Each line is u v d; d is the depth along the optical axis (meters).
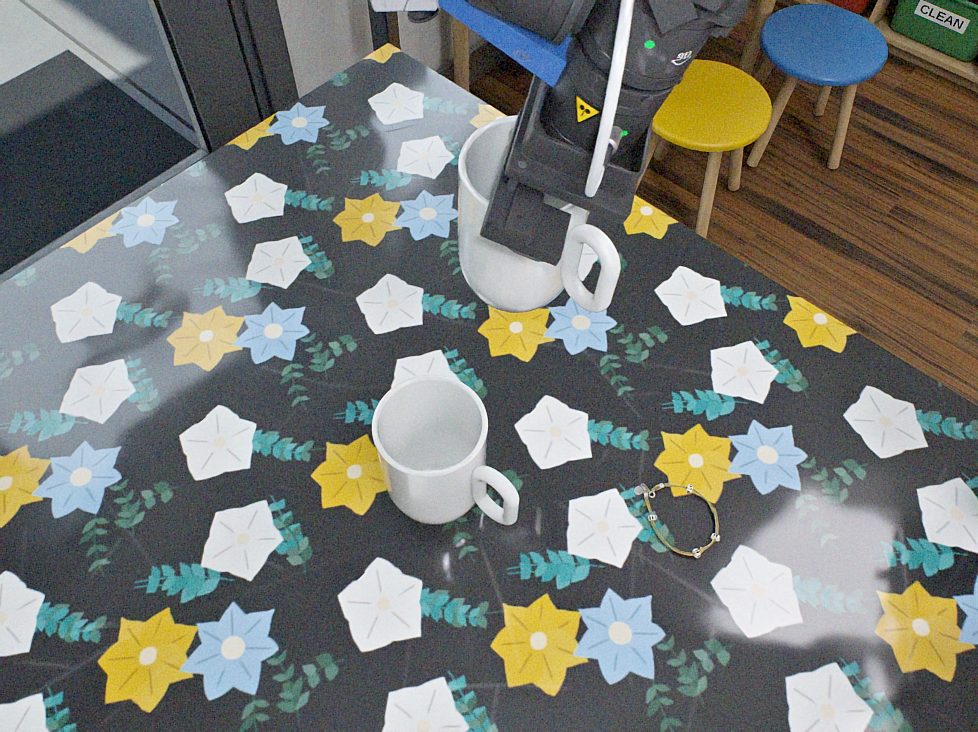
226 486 0.695
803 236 1.853
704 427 0.728
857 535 0.673
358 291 0.809
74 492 0.691
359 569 0.656
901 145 2.016
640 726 0.593
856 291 1.767
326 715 0.596
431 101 0.964
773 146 2.013
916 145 2.016
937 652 0.623
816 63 1.737
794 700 0.603
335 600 0.642
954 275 1.793
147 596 0.643
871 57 1.749
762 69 1.932
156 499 0.688
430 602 0.641
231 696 0.603
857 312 1.737
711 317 0.794
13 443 0.716
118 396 0.742
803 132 2.041
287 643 0.624
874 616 0.637
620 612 0.638
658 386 0.751
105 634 0.627
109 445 0.715
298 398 0.742
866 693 0.606
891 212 1.894
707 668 0.615
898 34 2.176
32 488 0.693
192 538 0.669
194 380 0.752
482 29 0.411
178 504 0.685
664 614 0.637
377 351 0.770
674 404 0.740
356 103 0.962
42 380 0.751
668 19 0.340
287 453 0.712
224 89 1.563
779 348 0.774
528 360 0.766
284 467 0.704
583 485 0.696
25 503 0.685
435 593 0.645
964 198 1.919
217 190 0.884
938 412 0.737
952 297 1.759
